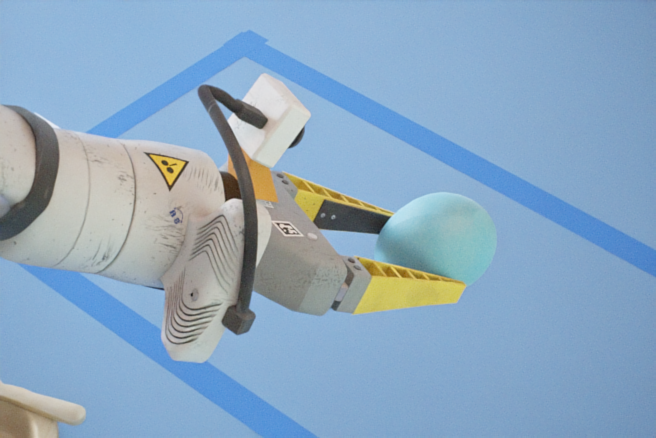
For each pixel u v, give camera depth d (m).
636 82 1.583
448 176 1.487
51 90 1.594
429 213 0.934
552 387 1.297
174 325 0.812
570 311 1.358
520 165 1.496
